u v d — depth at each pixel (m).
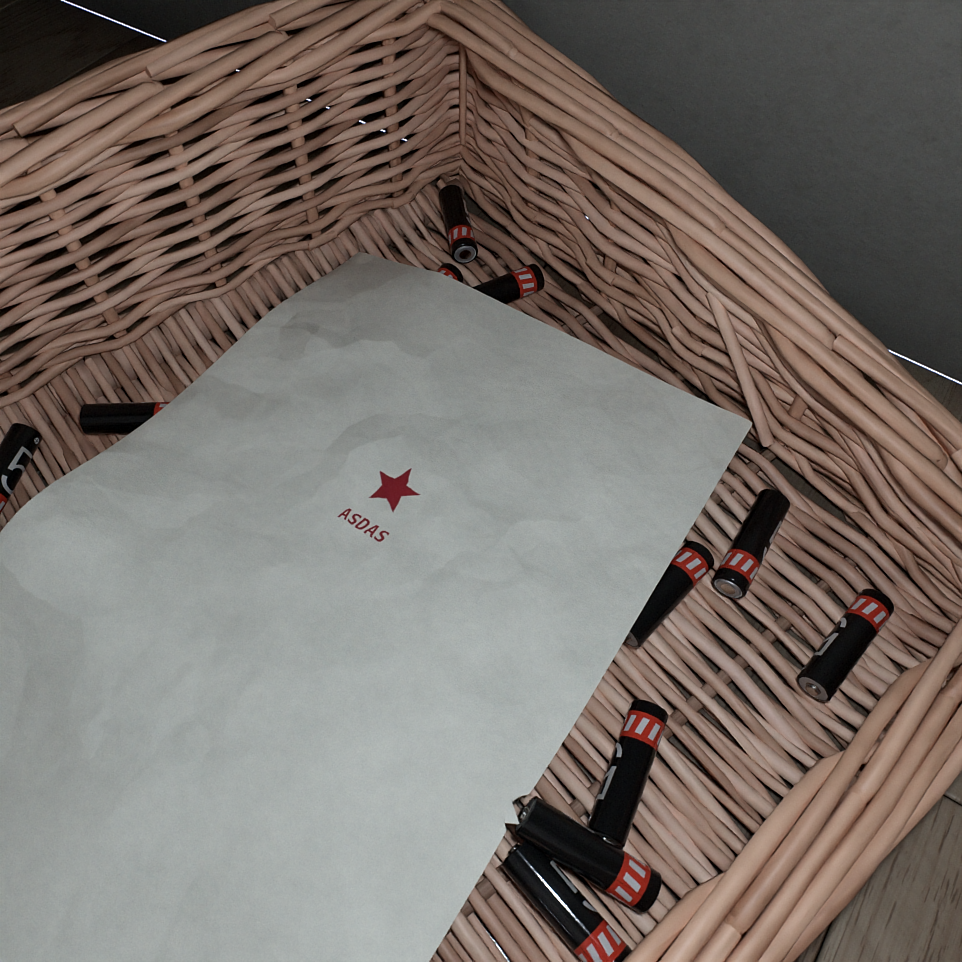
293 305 0.388
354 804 0.266
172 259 0.372
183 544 0.316
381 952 0.241
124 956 0.241
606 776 0.275
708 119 0.382
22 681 0.287
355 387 0.360
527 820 0.254
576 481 0.333
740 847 0.272
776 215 0.399
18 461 0.344
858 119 0.341
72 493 0.312
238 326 0.403
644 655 0.318
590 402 0.355
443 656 0.292
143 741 0.276
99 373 0.382
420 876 0.253
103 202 0.330
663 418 0.350
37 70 0.560
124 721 0.280
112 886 0.252
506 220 0.444
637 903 0.252
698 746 0.294
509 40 0.340
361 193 0.421
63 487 0.312
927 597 0.341
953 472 0.296
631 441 0.343
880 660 0.314
